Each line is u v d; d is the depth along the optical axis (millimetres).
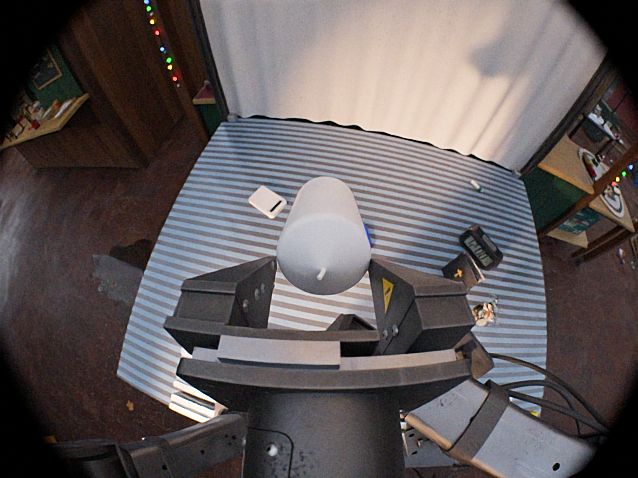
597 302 1399
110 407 1033
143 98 1530
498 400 131
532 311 568
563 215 1102
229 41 558
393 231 664
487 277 613
